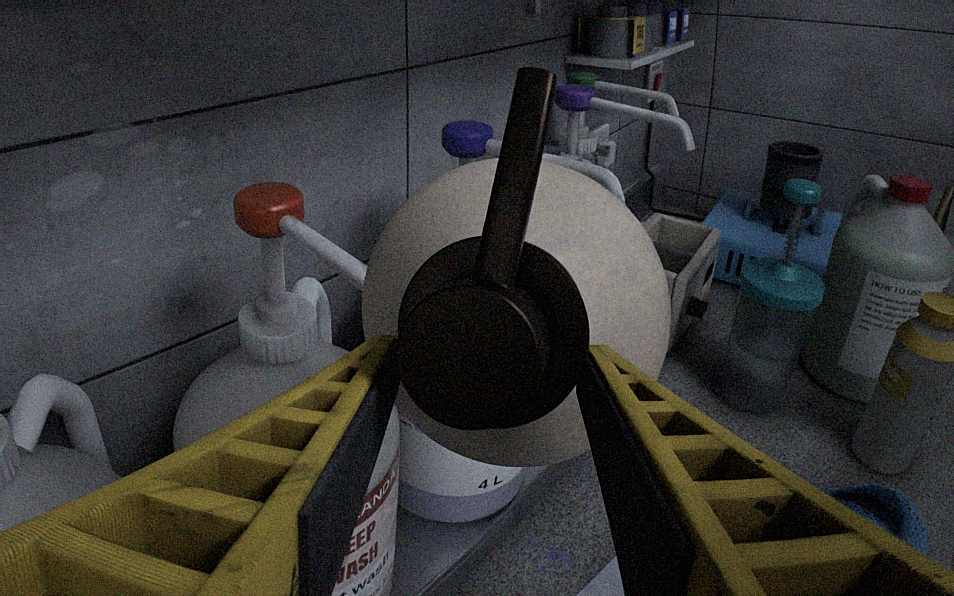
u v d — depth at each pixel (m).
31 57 0.345
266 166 0.475
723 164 1.030
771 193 0.791
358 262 0.253
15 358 0.359
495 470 0.415
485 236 0.071
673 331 0.653
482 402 0.061
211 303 0.459
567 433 0.093
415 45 0.571
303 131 0.495
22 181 0.351
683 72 1.078
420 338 0.067
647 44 0.771
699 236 0.771
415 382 0.066
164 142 0.413
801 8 0.865
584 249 0.097
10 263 0.352
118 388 0.413
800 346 0.617
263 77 0.461
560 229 0.100
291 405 0.064
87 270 0.387
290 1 0.467
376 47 0.537
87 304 0.390
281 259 0.325
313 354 0.445
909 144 0.731
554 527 0.445
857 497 0.370
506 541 0.439
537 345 0.061
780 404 0.529
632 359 0.091
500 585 0.394
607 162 0.855
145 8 0.390
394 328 0.111
